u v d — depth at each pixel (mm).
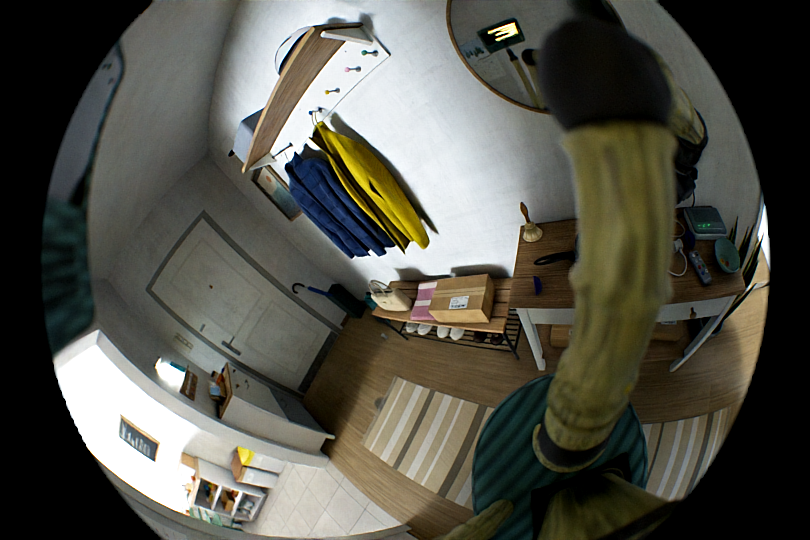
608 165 77
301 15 413
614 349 102
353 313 2473
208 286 1546
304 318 2257
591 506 70
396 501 904
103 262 575
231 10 302
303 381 2145
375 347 2071
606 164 78
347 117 802
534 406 337
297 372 2111
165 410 946
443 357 1576
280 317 2062
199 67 513
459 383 1355
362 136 861
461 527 132
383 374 1784
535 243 758
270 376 1888
